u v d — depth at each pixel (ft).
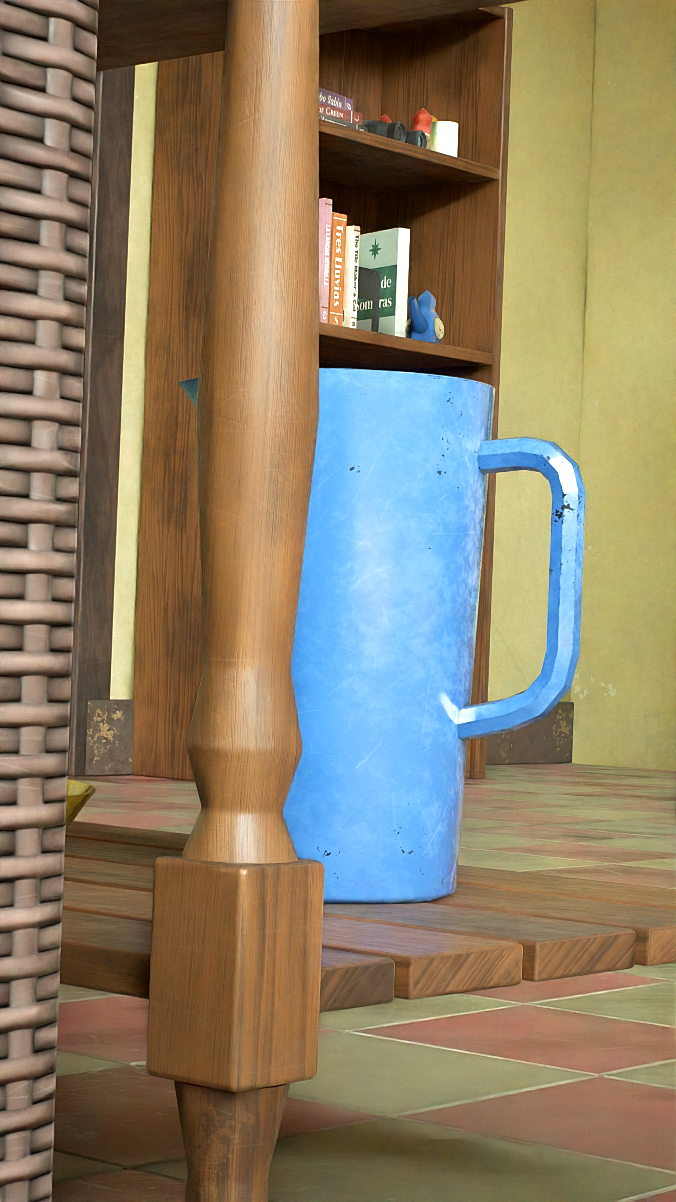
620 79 17.248
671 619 16.831
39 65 1.990
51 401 2.009
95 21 2.052
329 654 3.202
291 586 2.557
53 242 2.007
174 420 13.892
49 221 2.003
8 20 1.964
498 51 14.972
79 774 13.714
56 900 2.038
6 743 1.979
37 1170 2.022
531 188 16.902
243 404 2.523
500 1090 4.724
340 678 3.202
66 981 2.738
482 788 14.051
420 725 3.239
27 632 1.994
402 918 3.085
